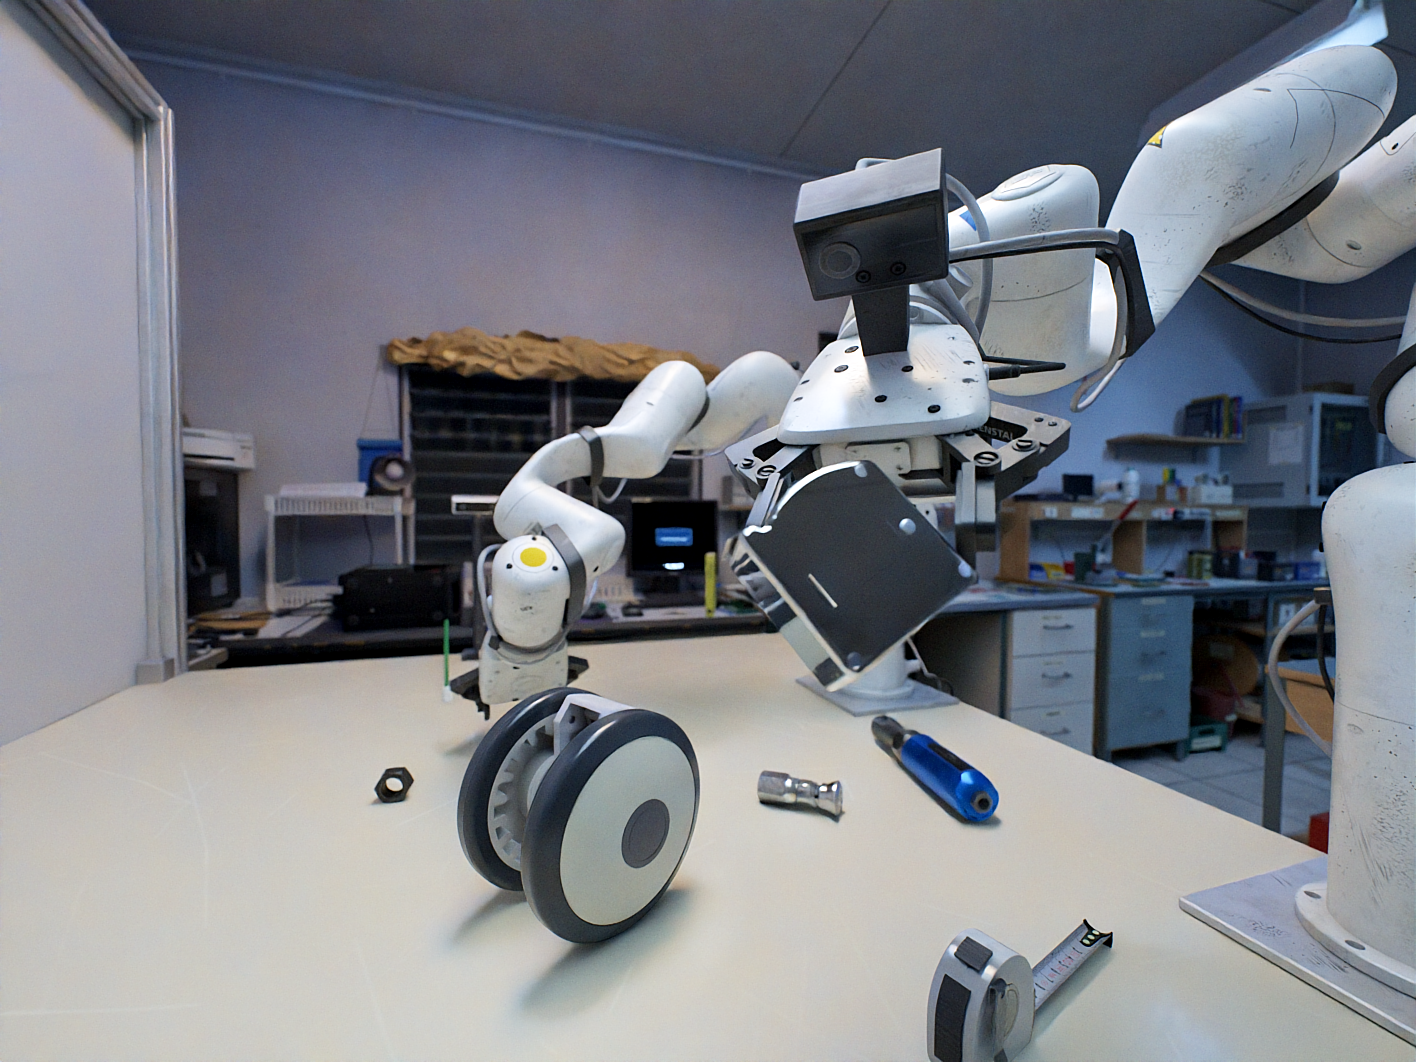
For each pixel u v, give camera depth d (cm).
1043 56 209.0
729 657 120.0
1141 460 339.7
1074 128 247.8
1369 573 36.9
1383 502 36.8
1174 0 186.1
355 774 65.6
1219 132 38.3
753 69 215.8
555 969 37.6
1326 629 291.6
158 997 35.3
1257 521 368.7
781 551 21.7
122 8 190.9
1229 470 351.6
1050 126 246.6
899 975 37.3
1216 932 41.3
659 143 255.0
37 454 78.6
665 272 257.6
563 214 244.7
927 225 26.5
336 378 223.4
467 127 233.3
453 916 42.5
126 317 97.2
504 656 65.9
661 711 87.0
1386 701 36.6
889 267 28.6
